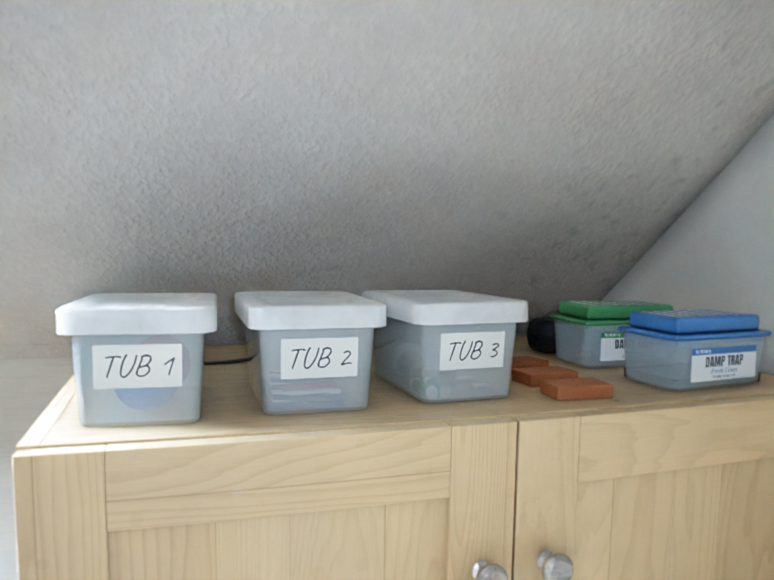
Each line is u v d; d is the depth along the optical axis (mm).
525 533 652
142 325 573
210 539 566
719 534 742
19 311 977
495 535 642
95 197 805
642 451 690
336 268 1028
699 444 713
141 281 968
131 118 713
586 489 680
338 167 837
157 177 796
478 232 1012
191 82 688
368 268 1044
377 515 611
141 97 692
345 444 589
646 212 1045
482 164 880
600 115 838
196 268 965
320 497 585
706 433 715
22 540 512
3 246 849
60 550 521
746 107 871
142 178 793
